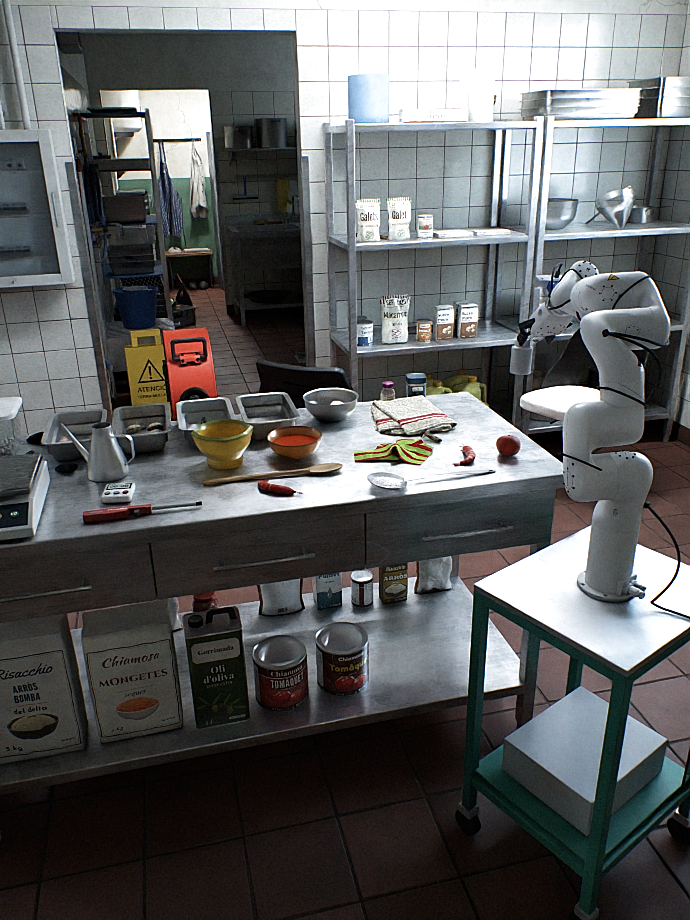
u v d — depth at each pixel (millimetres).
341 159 3802
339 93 3682
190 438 2060
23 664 1827
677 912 1729
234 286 7780
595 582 1595
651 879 1807
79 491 1841
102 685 1914
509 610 1587
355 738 2255
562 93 3551
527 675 2152
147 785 2106
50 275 3555
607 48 3908
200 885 1818
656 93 3693
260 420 2282
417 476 1879
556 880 1810
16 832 1971
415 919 1727
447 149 3908
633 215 4085
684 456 4171
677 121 3645
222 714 2024
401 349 3752
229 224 7583
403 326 3804
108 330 5287
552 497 1928
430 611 2509
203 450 1914
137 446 2041
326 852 1895
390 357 4273
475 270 4197
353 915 1739
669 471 3990
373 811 2008
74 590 1658
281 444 2009
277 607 2479
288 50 7132
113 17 3341
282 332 7115
